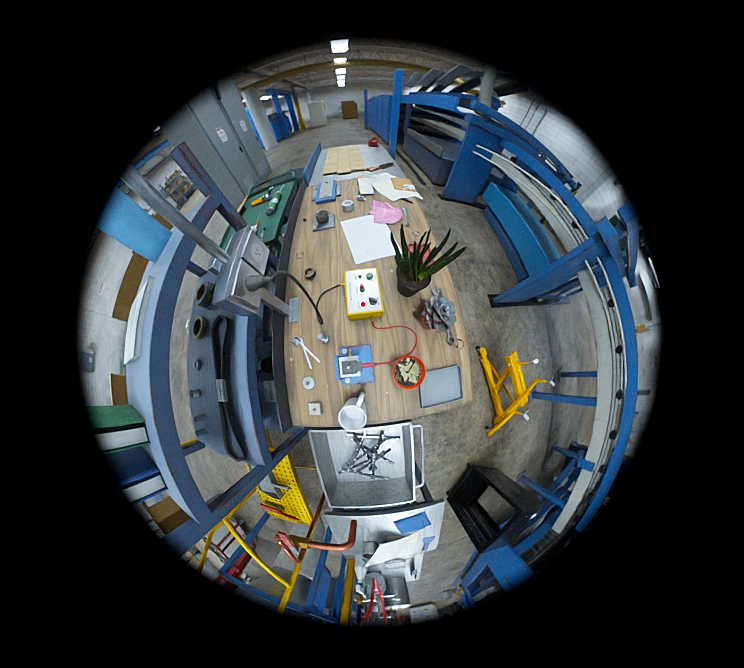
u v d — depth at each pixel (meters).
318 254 0.590
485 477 0.784
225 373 0.398
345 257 0.583
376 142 0.885
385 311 0.537
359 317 0.502
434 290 0.553
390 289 0.553
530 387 0.802
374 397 0.483
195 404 0.366
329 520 0.386
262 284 0.247
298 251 0.597
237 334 0.425
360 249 0.590
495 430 1.102
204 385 0.385
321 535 0.539
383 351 0.511
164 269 0.128
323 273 0.570
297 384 0.491
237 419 0.367
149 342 0.097
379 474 0.635
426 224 0.625
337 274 0.568
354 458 0.600
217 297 0.192
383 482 0.601
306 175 0.676
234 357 0.409
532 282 0.863
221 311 0.444
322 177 0.774
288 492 0.487
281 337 0.506
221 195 0.219
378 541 0.343
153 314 0.107
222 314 0.441
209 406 0.369
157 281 0.124
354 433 0.659
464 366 0.497
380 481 0.612
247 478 0.247
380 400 0.480
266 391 0.676
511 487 0.571
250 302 0.252
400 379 0.423
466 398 0.473
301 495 0.492
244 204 0.845
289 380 0.493
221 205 0.239
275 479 0.499
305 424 0.463
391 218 0.603
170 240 0.154
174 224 0.071
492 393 1.214
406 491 0.503
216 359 0.396
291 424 0.455
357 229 0.614
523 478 0.888
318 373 0.498
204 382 0.388
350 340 0.519
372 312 0.471
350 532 0.188
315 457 0.487
